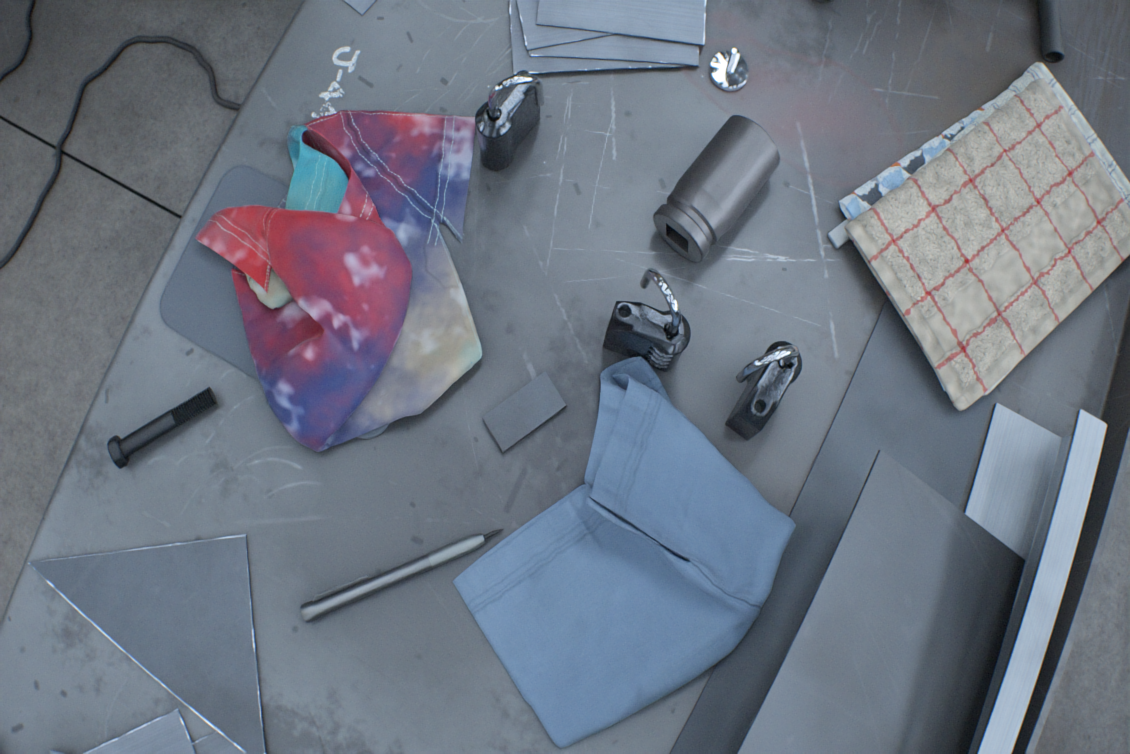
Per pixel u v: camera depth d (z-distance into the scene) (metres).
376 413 0.646
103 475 0.651
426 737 0.622
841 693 0.557
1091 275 0.662
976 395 0.647
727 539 0.625
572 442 0.659
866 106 0.707
